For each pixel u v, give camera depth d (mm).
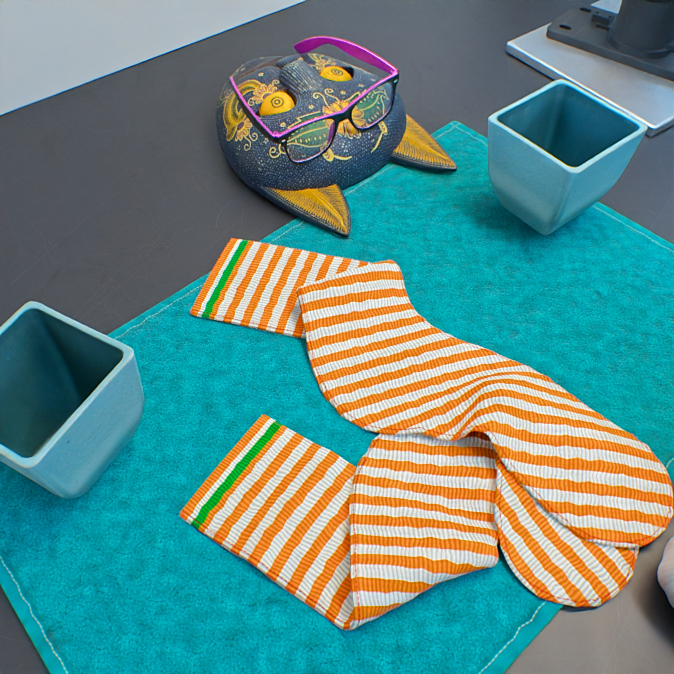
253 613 395
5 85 704
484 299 535
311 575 403
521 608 391
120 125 702
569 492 423
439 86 725
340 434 465
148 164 661
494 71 739
